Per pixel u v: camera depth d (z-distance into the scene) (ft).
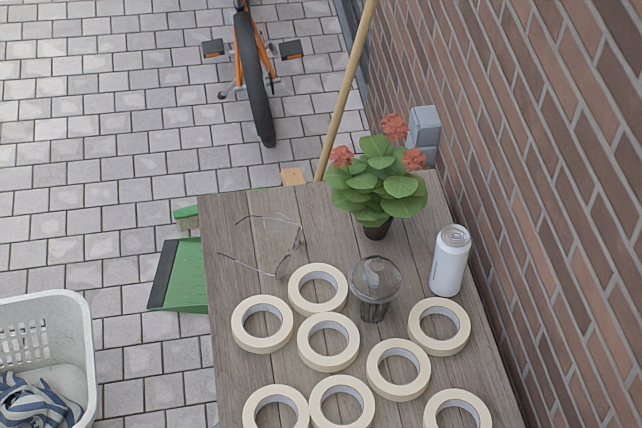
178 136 9.439
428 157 7.007
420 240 6.200
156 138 9.411
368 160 5.577
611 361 4.310
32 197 8.843
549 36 4.573
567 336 4.803
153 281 8.225
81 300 7.059
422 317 5.771
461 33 6.013
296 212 6.334
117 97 9.794
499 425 5.321
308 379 5.477
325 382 5.377
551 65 4.586
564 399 4.966
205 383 7.569
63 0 10.834
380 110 8.947
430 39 6.795
